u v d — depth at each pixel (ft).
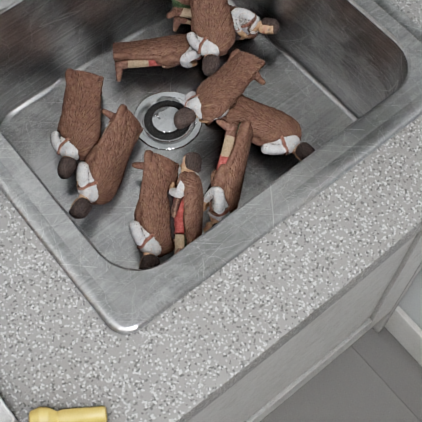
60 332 2.532
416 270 4.615
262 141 3.371
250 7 3.729
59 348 2.509
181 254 2.644
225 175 3.199
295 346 3.849
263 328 2.545
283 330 2.543
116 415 2.419
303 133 3.511
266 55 3.692
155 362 2.494
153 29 3.752
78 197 3.366
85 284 2.589
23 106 3.557
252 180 3.408
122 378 2.470
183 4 3.645
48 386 2.455
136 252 3.261
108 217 3.327
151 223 3.154
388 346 5.604
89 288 2.584
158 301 2.567
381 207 2.734
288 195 2.741
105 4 3.466
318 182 2.758
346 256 2.655
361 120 2.876
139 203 3.207
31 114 3.543
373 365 5.544
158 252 3.157
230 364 2.493
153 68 3.654
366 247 2.669
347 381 5.494
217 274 2.624
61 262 2.624
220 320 2.556
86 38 3.542
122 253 3.258
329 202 2.740
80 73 3.472
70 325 2.542
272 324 2.551
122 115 3.333
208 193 3.191
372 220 2.713
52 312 2.560
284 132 3.353
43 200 2.725
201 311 2.568
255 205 2.724
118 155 3.317
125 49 3.502
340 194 2.754
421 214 2.724
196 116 3.254
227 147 3.257
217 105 3.222
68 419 2.359
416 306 5.151
